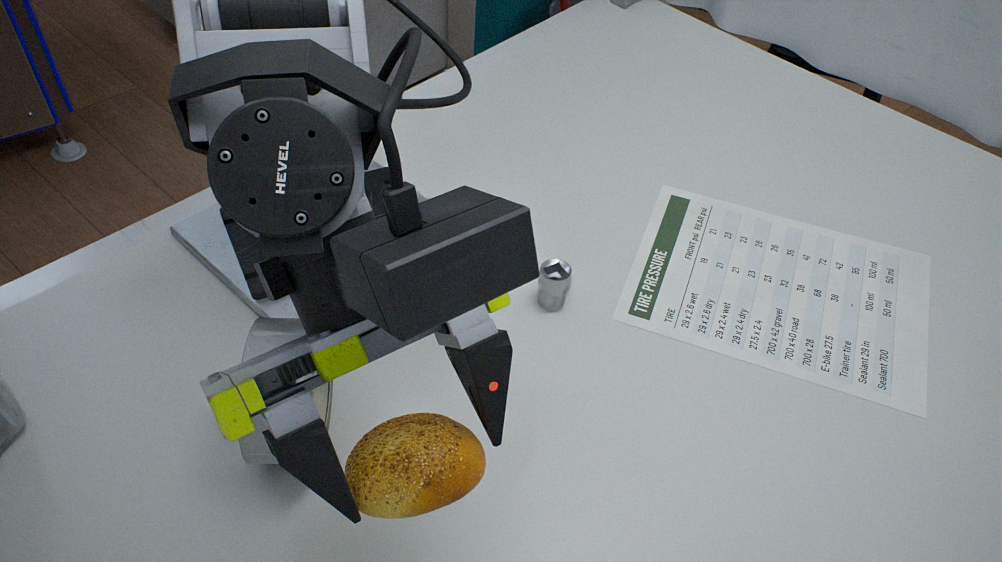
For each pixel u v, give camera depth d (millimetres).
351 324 410
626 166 958
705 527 655
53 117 2027
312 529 634
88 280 791
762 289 834
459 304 313
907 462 708
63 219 1991
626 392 738
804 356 778
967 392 763
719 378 755
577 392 735
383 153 948
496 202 330
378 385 727
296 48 351
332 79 352
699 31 1171
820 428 725
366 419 703
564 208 902
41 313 762
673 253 862
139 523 631
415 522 642
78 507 638
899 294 840
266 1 393
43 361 726
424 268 299
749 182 950
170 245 829
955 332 811
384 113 300
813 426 726
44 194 2045
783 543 650
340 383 727
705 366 764
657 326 792
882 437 723
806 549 648
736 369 763
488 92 1043
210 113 373
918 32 1018
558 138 987
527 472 677
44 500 641
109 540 622
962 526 672
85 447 672
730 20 1163
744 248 873
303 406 403
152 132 2232
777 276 848
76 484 650
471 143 970
